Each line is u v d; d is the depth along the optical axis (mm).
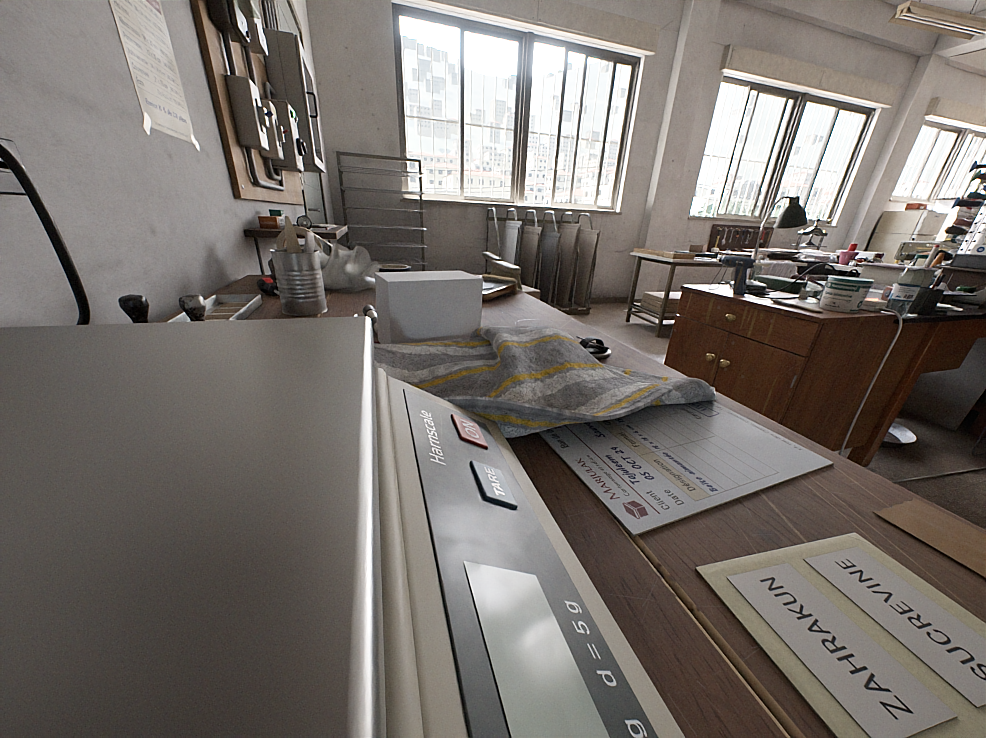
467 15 3395
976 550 219
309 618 59
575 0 3609
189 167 765
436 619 102
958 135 6090
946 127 5884
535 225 4379
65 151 451
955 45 4808
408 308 454
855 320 1210
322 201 2951
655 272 5017
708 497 250
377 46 3285
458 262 4270
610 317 4358
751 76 4428
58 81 451
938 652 163
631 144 4349
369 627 59
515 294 895
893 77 5119
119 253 530
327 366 155
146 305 437
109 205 519
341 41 3198
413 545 121
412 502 141
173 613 59
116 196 535
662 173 4471
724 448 307
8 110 383
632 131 4292
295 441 104
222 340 178
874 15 4531
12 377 132
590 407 337
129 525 74
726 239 5302
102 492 82
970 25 3799
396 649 85
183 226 718
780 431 342
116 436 102
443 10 3332
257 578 65
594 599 153
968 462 1842
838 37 4625
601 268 4888
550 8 3496
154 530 74
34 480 85
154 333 183
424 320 470
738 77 4462
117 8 576
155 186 636
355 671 53
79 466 90
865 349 1305
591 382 372
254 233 1063
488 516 161
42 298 402
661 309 3553
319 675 52
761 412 1377
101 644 54
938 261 2424
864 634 169
